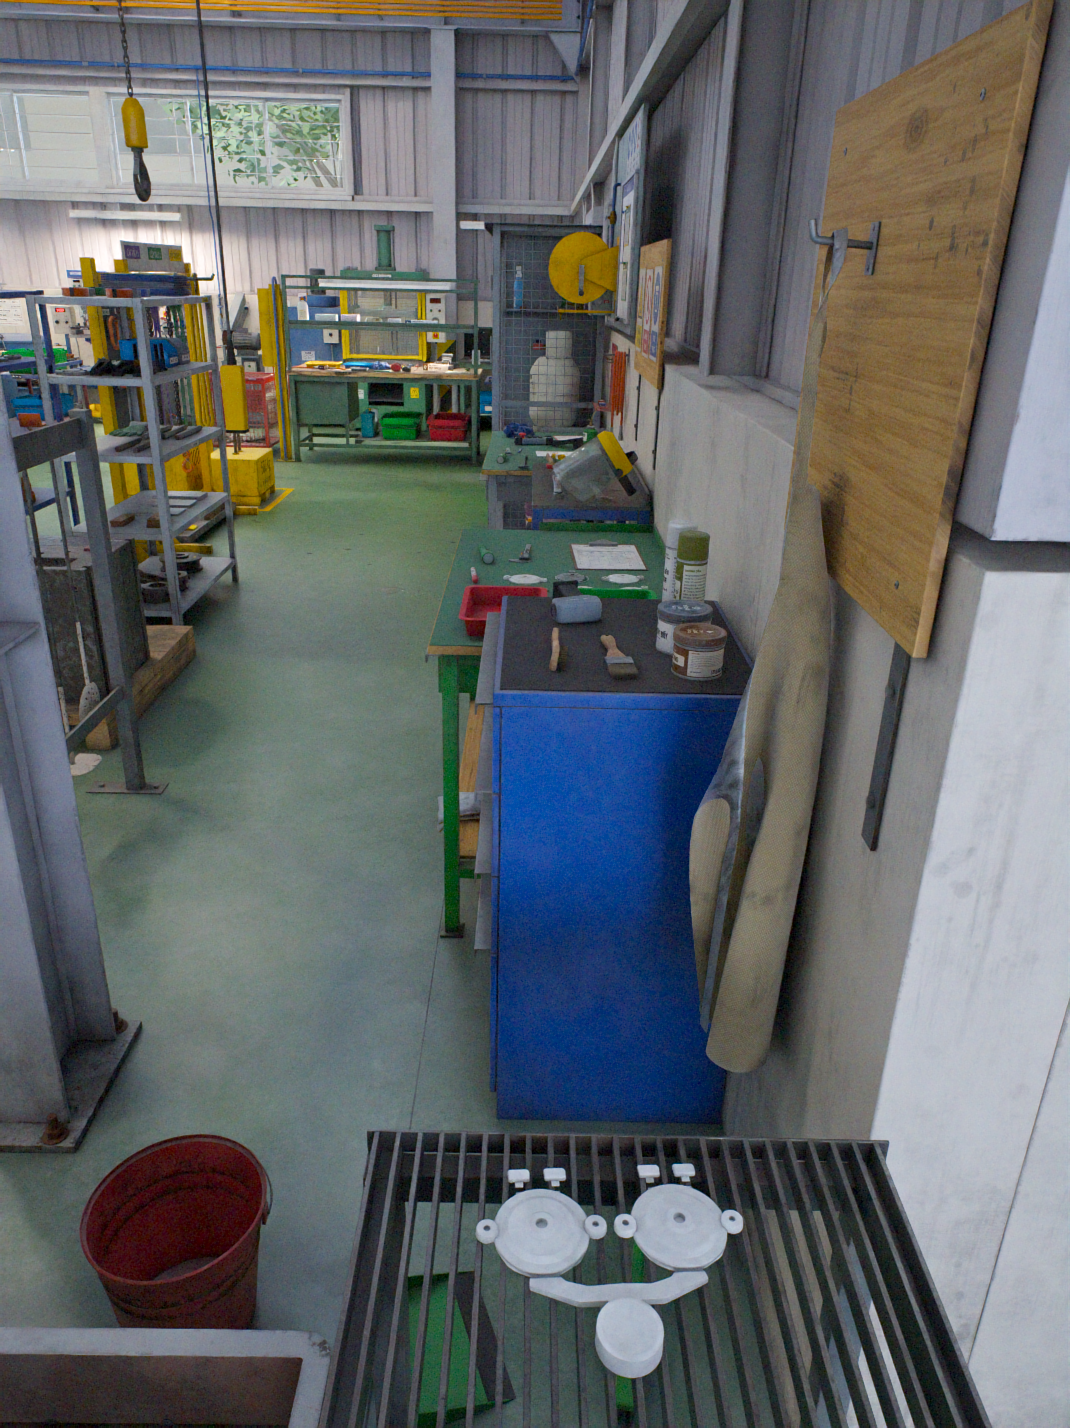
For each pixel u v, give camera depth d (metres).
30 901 2.126
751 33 2.373
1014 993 1.180
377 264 12.060
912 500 1.113
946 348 1.033
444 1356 0.889
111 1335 1.211
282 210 11.841
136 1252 1.777
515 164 11.642
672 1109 2.168
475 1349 0.895
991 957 1.161
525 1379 0.872
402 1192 1.110
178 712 4.155
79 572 3.654
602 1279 0.960
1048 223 0.874
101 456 4.656
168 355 5.040
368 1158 1.121
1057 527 0.961
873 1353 0.907
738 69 2.401
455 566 3.089
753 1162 1.091
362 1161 2.072
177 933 2.769
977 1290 1.374
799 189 2.378
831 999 1.435
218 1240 1.848
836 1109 1.404
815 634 1.397
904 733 1.182
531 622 2.151
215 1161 1.799
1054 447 0.932
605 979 2.035
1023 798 1.080
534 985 2.041
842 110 1.408
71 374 4.573
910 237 1.140
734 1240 1.922
